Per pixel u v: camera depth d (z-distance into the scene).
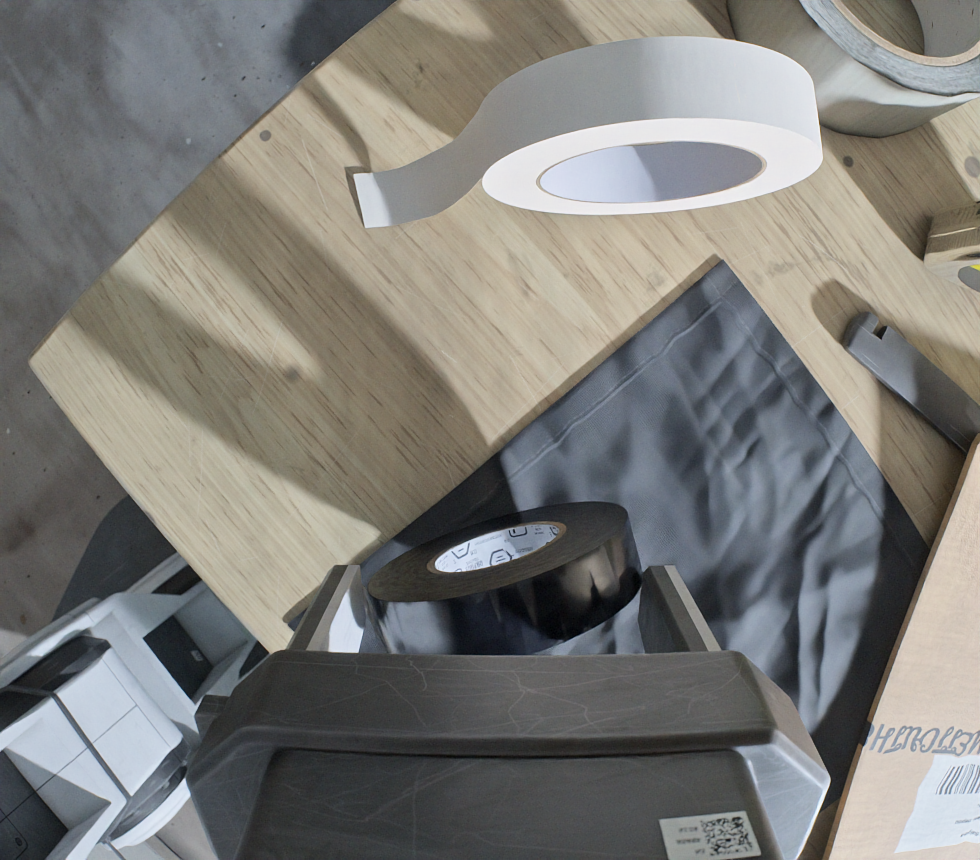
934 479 0.244
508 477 0.242
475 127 0.186
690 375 0.240
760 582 0.245
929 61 0.186
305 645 0.147
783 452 0.242
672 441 0.241
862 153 0.235
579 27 0.232
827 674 0.248
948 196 0.236
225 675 0.675
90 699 0.487
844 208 0.237
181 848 1.200
